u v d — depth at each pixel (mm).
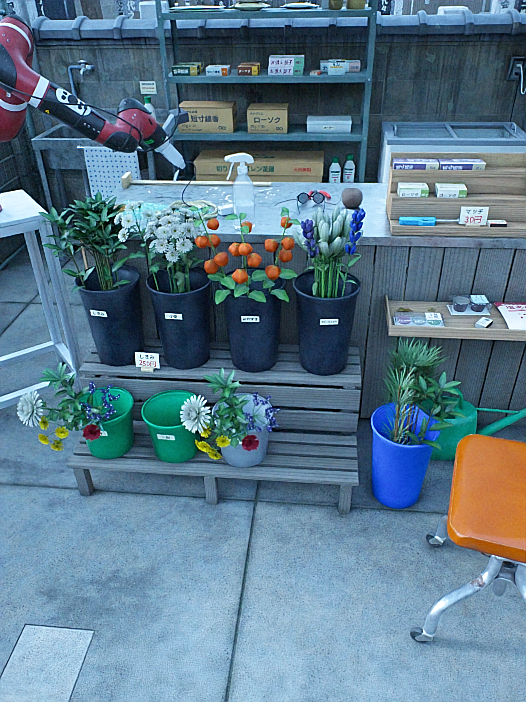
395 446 1893
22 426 2493
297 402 2110
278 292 1911
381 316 2175
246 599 1787
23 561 1918
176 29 3486
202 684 1576
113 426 1998
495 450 1585
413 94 3643
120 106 1895
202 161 3615
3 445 2395
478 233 1968
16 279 3704
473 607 1750
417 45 3489
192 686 1572
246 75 3342
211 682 1580
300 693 1552
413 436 1893
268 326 1999
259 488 2173
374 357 2279
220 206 2197
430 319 1957
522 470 1511
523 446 1591
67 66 3760
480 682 1567
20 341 3074
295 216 2172
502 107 3633
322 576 1850
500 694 1540
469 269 2035
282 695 1548
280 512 2071
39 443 2401
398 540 1960
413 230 1985
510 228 1947
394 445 1885
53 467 2282
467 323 1982
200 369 2130
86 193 3880
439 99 3644
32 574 1876
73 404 1793
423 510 2069
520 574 1558
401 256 2034
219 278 1906
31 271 3800
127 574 1869
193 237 1906
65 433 1764
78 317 3278
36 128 4004
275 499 2123
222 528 2016
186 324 2010
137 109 1897
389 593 1795
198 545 1959
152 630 1708
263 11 3136
